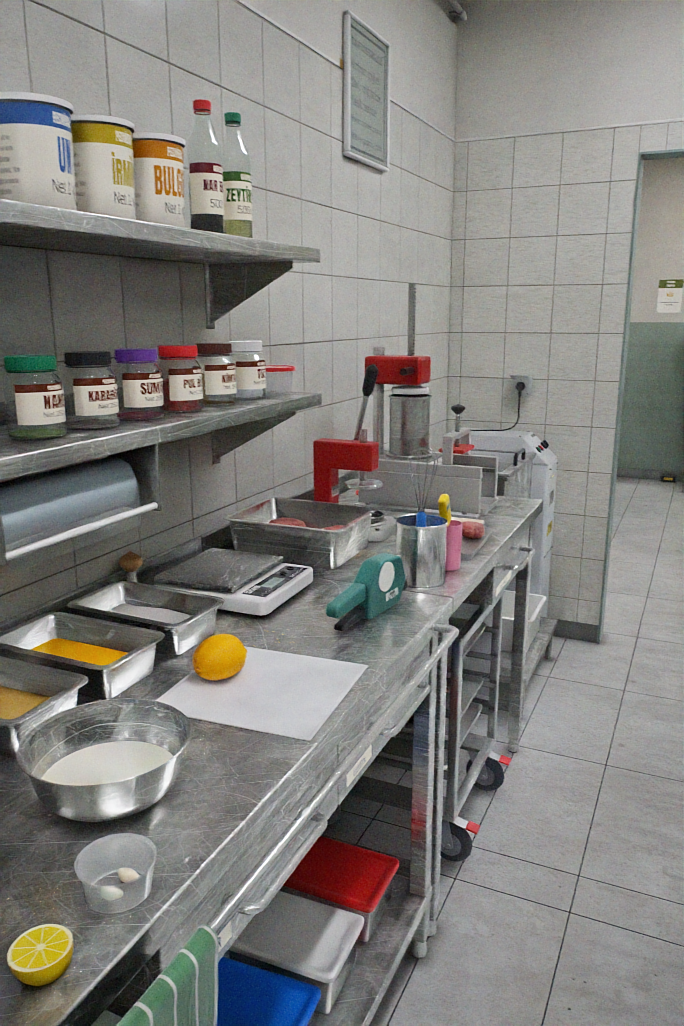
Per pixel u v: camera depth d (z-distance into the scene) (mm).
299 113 2193
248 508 2041
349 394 2693
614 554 5017
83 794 884
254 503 2091
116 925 783
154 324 1719
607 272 3292
